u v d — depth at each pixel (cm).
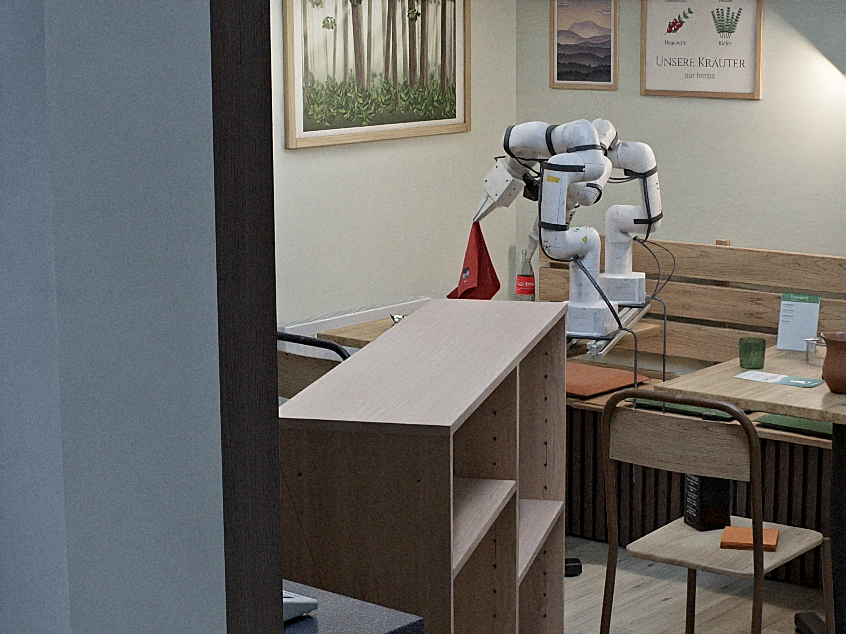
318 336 510.9
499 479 340.7
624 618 491.2
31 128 160.6
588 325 477.4
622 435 393.6
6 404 168.6
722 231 564.9
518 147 486.2
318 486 288.4
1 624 174.0
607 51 582.5
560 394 394.4
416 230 576.1
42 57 158.2
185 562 177.6
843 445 443.8
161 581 175.4
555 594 402.5
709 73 559.4
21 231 163.5
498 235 609.7
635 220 521.7
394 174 564.9
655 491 543.4
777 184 550.1
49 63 158.3
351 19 540.2
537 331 359.3
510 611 344.6
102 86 163.2
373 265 561.7
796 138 543.8
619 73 581.3
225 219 194.5
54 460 165.0
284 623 226.2
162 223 170.6
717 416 525.8
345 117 542.8
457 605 347.0
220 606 182.1
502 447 339.5
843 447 443.9
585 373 574.1
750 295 556.2
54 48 158.6
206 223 175.0
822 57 534.6
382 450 284.8
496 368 323.8
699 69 561.5
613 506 400.7
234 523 200.4
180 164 171.6
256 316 199.7
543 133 481.1
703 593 511.1
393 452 284.4
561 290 602.3
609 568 404.0
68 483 165.1
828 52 533.1
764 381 441.4
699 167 567.0
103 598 169.8
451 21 576.6
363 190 554.4
